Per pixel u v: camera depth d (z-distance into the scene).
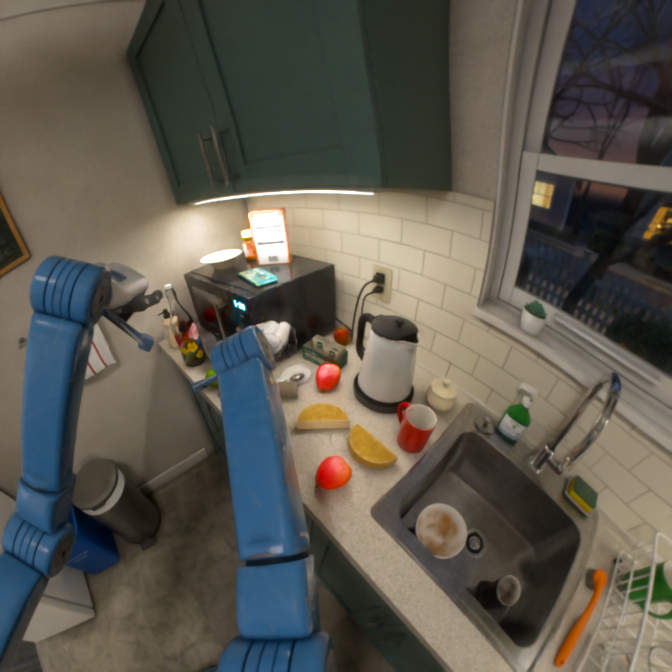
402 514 0.640
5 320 0.802
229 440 0.343
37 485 0.353
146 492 1.757
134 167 0.705
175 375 1.370
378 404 0.671
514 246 0.338
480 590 0.425
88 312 0.270
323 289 0.801
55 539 0.385
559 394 0.347
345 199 0.618
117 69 0.391
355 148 0.268
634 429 0.172
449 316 0.570
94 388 1.178
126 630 1.197
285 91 0.258
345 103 0.210
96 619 1.257
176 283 1.088
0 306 0.762
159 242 0.943
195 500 1.666
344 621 1.027
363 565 0.453
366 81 0.158
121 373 1.209
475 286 0.452
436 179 0.315
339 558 0.682
